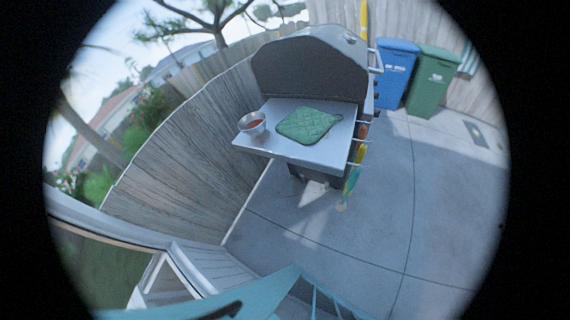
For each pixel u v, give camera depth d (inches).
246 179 49.76
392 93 51.98
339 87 17.59
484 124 34.26
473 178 28.38
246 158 46.65
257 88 40.95
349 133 15.32
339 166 13.37
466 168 31.53
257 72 21.58
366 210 40.15
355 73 14.66
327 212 43.85
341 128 16.08
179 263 21.74
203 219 36.35
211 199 37.54
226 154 38.38
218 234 43.37
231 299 7.43
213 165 35.34
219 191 39.61
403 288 23.99
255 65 20.43
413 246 29.01
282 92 23.29
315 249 38.57
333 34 16.21
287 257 39.41
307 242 40.42
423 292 20.76
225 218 44.80
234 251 44.50
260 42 79.19
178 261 22.16
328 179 41.52
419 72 36.76
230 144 38.65
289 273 23.25
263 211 50.38
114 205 15.90
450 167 35.12
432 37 29.13
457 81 34.58
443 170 35.97
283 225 45.56
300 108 19.71
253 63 20.20
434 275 21.75
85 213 10.36
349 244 36.40
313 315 11.60
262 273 38.30
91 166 101.08
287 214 47.35
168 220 26.68
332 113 18.07
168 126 22.45
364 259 32.63
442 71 28.85
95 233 10.92
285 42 15.15
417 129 49.39
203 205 35.41
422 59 31.97
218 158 36.22
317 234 40.93
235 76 32.25
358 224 38.70
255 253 42.51
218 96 30.25
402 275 26.09
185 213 30.67
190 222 32.49
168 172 24.90
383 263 30.07
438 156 39.42
